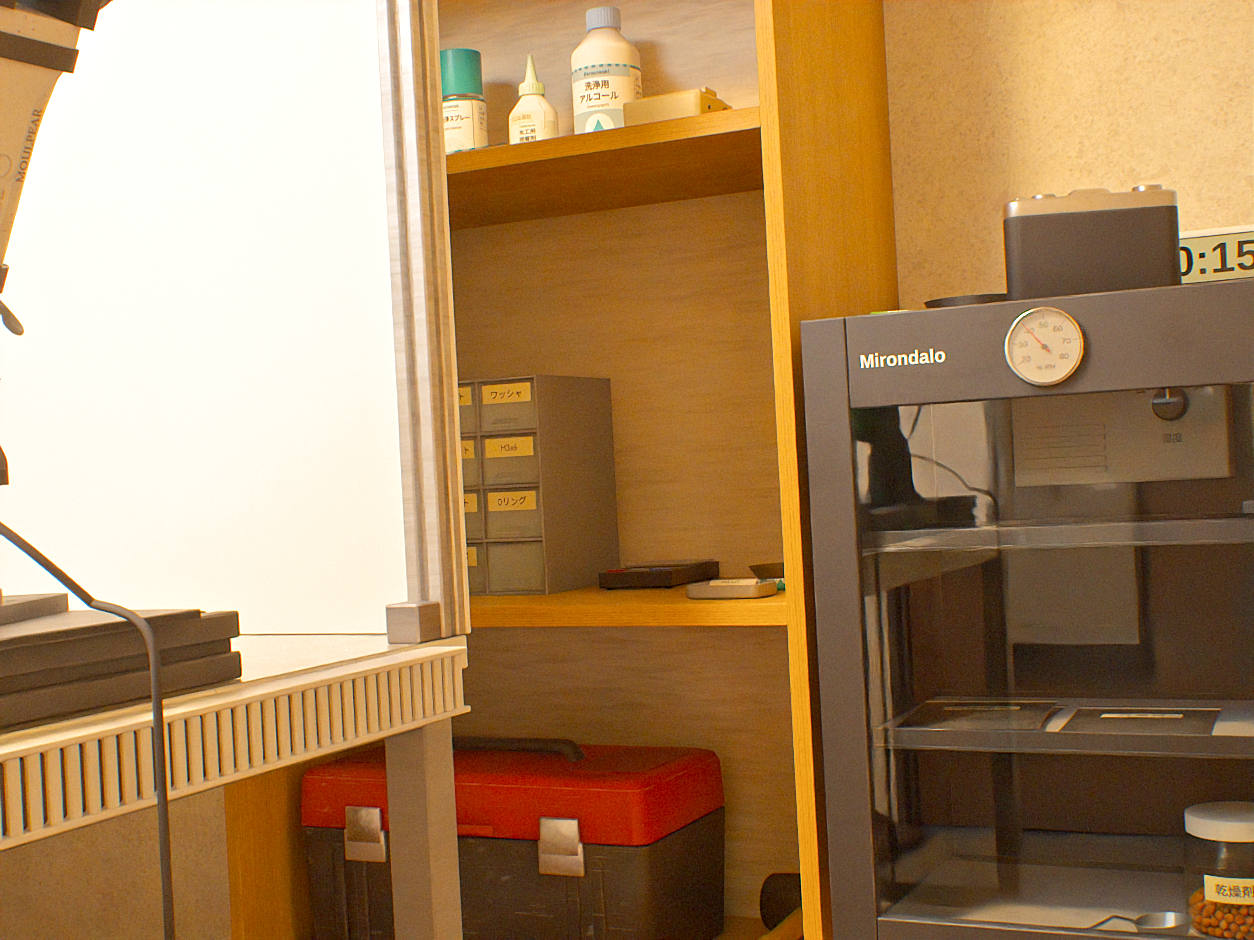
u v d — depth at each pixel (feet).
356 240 3.979
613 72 5.246
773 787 5.376
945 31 5.088
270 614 4.121
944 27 5.089
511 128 5.464
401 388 3.816
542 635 5.747
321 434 4.039
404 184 3.825
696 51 5.433
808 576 4.330
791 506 4.304
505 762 5.188
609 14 5.304
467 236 5.843
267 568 4.122
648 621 4.504
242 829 5.168
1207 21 4.747
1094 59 4.891
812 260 4.473
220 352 4.170
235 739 2.978
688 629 5.497
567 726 5.712
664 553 5.530
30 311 4.452
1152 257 4.050
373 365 3.967
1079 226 4.073
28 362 4.460
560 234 5.676
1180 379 3.713
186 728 2.866
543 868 4.856
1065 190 4.938
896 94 5.162
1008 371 3.885
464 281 5.853
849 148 4.802
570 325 5.668
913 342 3.986
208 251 4.179
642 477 5.559
